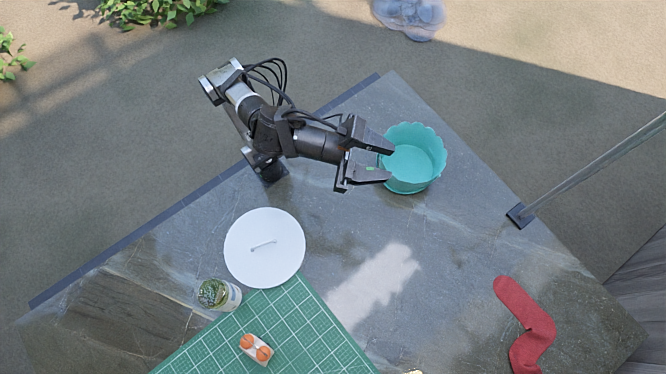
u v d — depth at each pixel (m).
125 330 1.037
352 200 1.154
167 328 1.036
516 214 1.113
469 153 1.199
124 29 2.276
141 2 2.207
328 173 1.187
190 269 1.092
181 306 1.056
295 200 1.158
